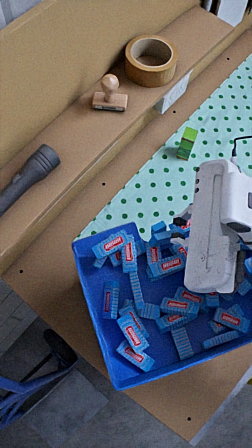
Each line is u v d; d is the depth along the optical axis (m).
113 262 0.633
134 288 0.592
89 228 0.986
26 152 0.635
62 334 0.893
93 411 1.614
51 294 0.926
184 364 0.527
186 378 0.861
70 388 1.649
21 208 0.600
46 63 0.529
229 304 0.627
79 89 0.659
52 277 0.941
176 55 0.658
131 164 1.053
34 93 0.558
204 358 0.512
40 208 0.601
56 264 0.953
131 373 0.586
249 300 0.629
